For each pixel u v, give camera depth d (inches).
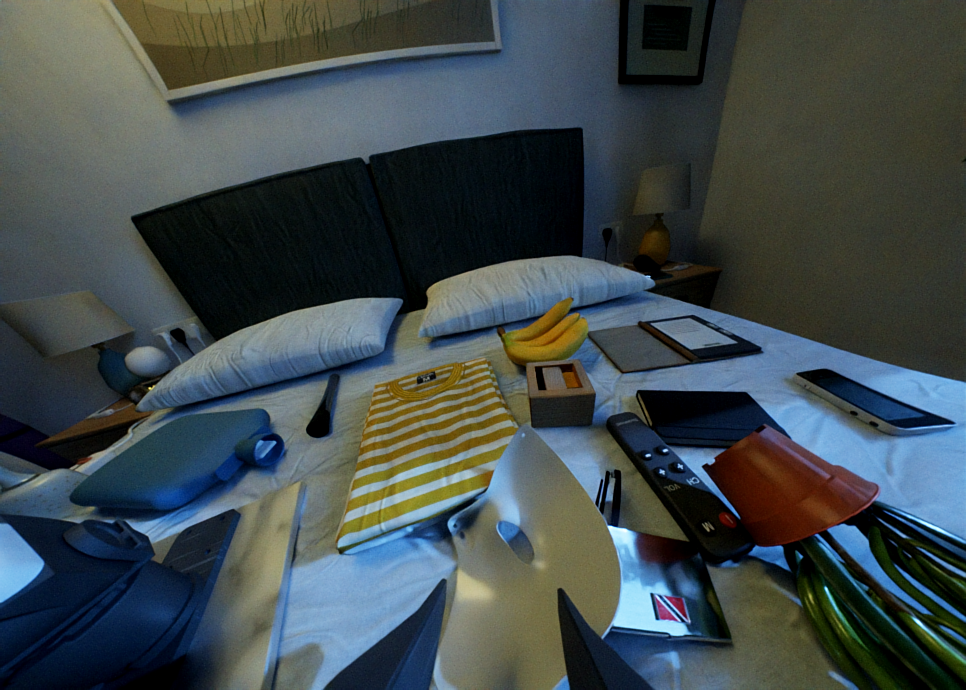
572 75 30.57
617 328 20.28
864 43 23.14
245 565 8.09
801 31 26.28
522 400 14.64
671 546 6.34
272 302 33.28
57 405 34.10
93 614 5.10
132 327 30.23
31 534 4.38
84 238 26.01
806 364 12.53
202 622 6.57
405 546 8.50
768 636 4.90
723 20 30.29
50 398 33.36
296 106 26.02
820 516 4.49
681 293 34.55
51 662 4.62
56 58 19.93
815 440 8.74
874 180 24.54
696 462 9.27
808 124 28.02
